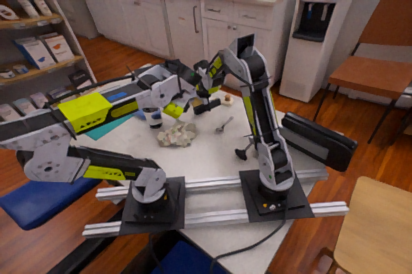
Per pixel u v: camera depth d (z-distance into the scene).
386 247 0.736
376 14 1.843
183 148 0.959
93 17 3.659
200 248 0.677
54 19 1.980
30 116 0.421
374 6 1.955
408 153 1.826
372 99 2.232
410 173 1.701
